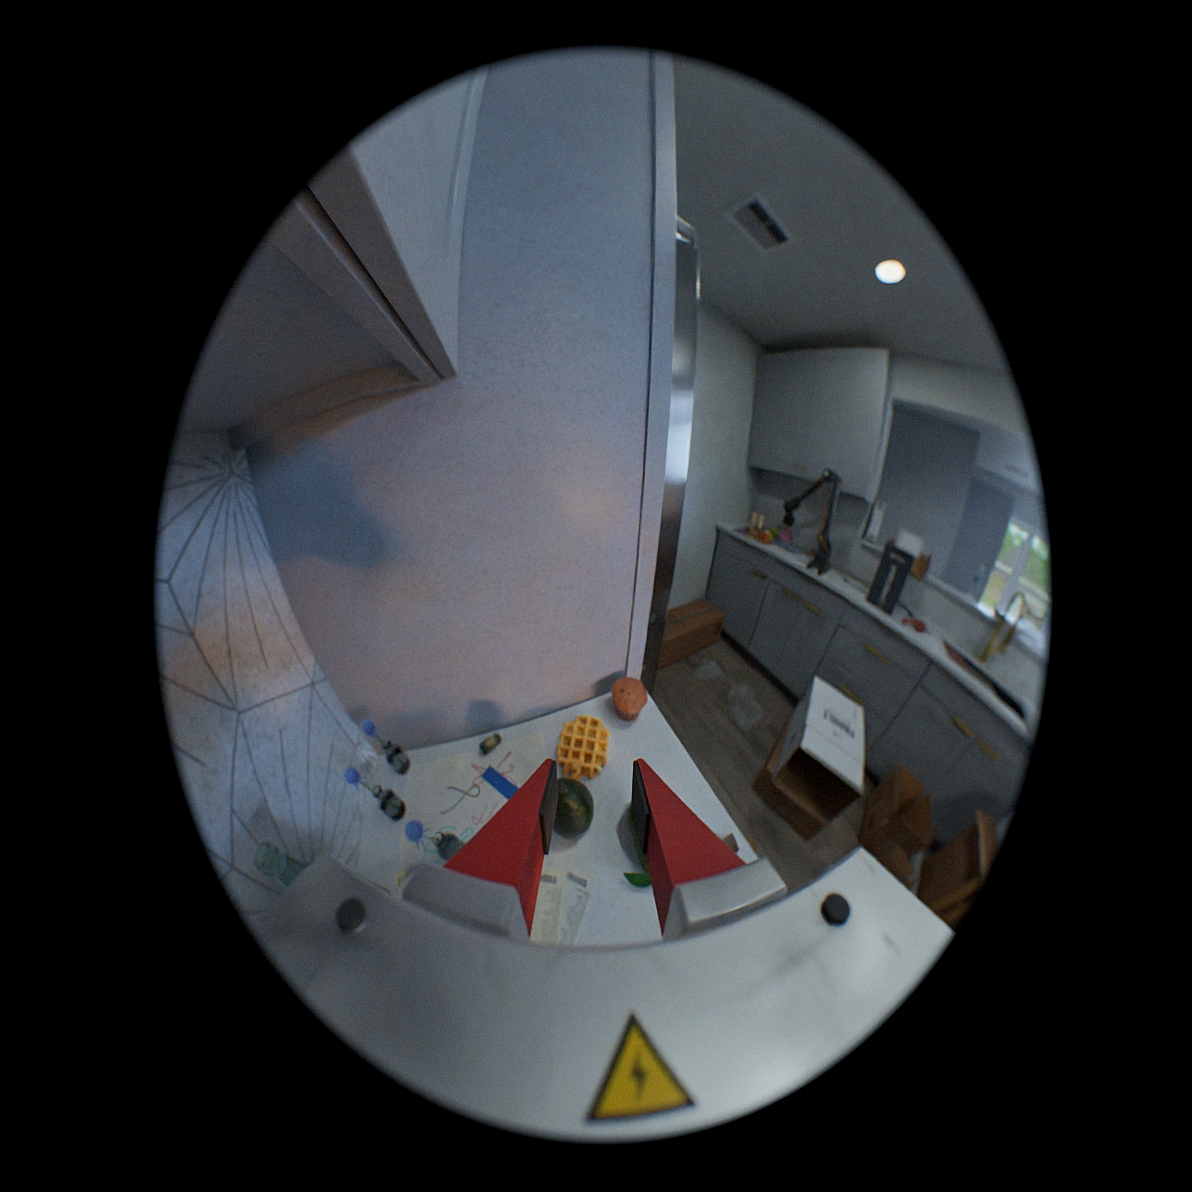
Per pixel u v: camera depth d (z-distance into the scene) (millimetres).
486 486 268
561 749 394
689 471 1657
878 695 851
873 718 866
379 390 152
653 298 240
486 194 108
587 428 294
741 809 976
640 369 285
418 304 74
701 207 462
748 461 1862
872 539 1149
